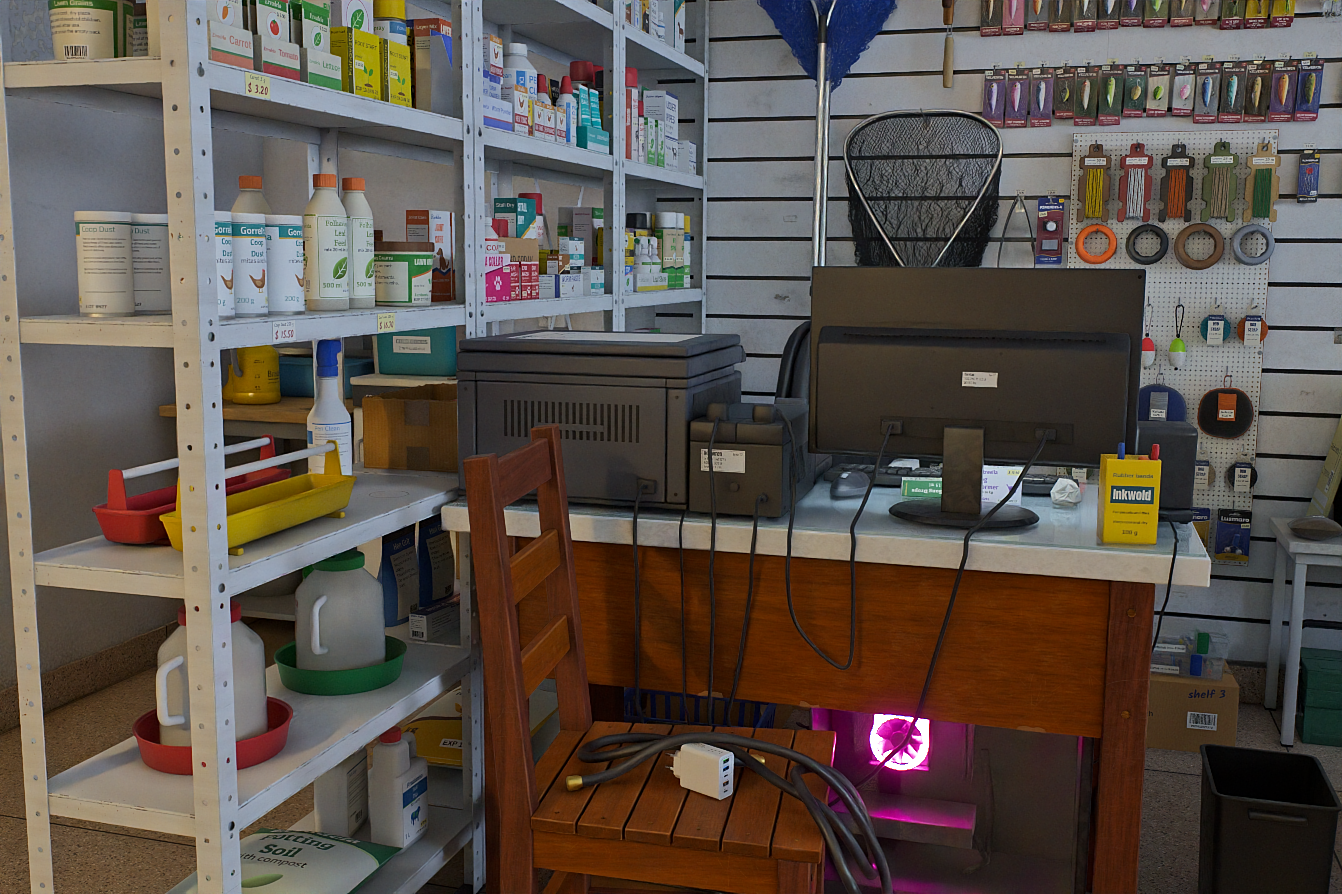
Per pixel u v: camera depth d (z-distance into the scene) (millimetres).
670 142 3384
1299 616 3091
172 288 1537
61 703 3351
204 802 1670
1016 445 1977
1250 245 3275
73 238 3330
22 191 3161
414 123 2017
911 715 1962
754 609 2012
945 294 2006
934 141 3481
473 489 1619
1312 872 2140
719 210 3675
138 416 3598
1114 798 1877
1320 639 3364
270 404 3693
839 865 1592
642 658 2078
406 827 2205
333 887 1958
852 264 3587
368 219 1988
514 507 2124
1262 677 3425
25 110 3158
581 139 2761
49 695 3309
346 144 2374
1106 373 1920
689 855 1625
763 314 3677
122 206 3497
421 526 2591
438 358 3497
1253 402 3320
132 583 1613
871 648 1967
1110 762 1872
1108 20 3283
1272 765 2358
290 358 4096
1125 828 1878
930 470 2376
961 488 1992
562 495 1929
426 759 2501
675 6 3464
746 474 2006
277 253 1752
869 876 1683
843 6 3441
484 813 2389
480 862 2383
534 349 2096
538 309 2529
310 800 2782
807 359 2834
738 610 2020
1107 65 3267
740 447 2003
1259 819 2134
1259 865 2163
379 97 1955
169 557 1683
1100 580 1856
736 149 3639
